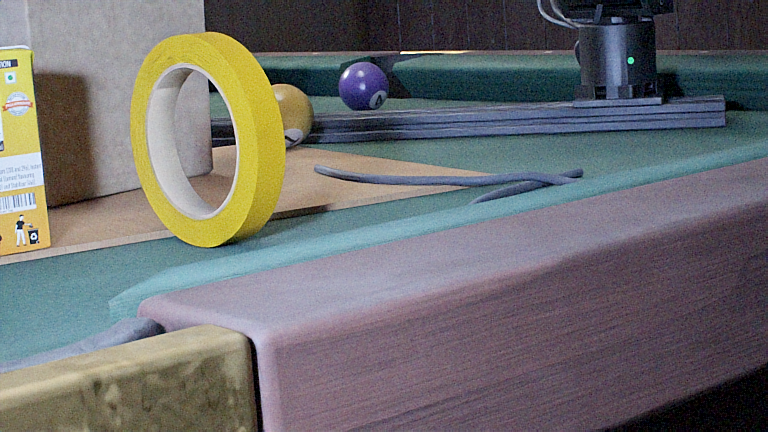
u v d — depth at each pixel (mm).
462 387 395
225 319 363
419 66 1470
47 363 327
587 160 937
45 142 845
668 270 452
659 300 450
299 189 863
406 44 3836
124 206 843
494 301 400
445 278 393
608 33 1075
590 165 913
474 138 1107
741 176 537
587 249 427
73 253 721
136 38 900
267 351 350
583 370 428
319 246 463
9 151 696
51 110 848
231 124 1157
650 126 1081
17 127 697
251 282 404
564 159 950
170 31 925
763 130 1036
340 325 365
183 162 942
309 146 1129
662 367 454
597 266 429
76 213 828
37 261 705
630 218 464
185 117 941
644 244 443
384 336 374
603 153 967
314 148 1113
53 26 845
